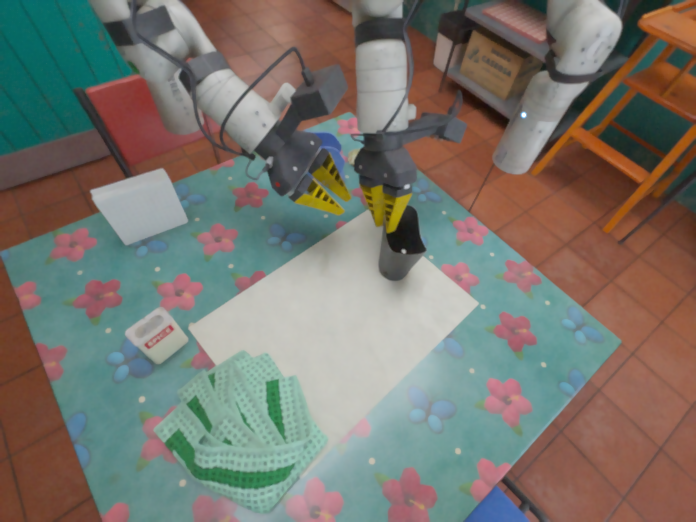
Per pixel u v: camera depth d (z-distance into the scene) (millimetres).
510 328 652
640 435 1310
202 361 576
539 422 567
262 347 596
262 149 529
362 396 566
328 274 681
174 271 659
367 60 472
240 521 470
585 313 681
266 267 679
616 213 1754
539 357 626
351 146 883
